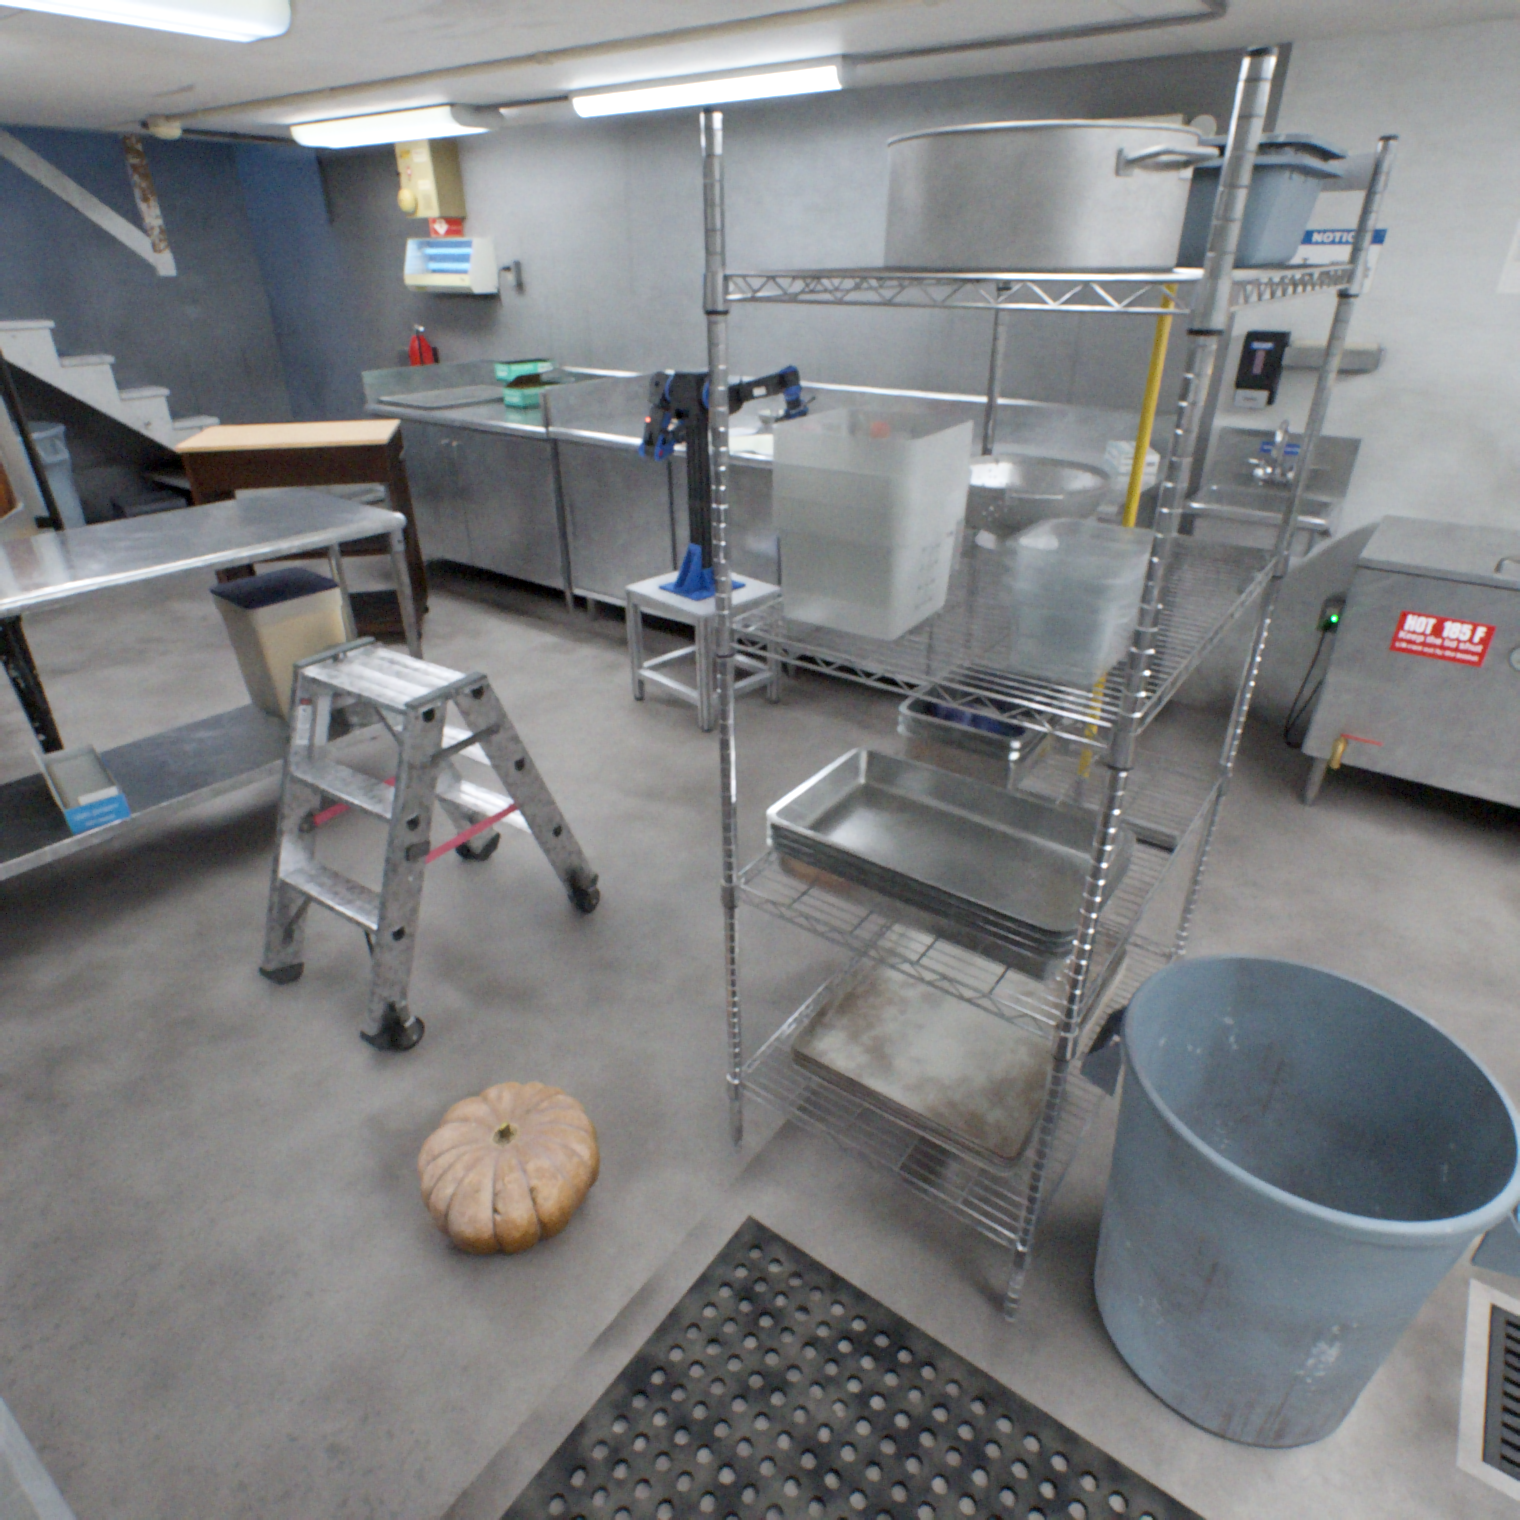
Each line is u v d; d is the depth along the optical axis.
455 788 2.611
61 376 4.894
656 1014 2.244
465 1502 1.371
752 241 4.108
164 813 2.595
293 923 2.287
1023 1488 1.374
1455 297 2.816
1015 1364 1.537
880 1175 1.852
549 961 2.413
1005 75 3.292
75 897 2.661
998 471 1.840
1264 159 1.180
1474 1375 1.519
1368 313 2.951
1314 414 1.587
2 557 2.474
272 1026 2.215
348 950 2.454
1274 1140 1.656
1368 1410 1.474
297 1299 1.638
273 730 2.980
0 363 2.786
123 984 2.344
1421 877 2.716
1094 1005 1.910
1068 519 1.622
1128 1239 1.455
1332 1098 1.564
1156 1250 1.382
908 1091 1.722
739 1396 1.492
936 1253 1.707
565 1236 1.740
